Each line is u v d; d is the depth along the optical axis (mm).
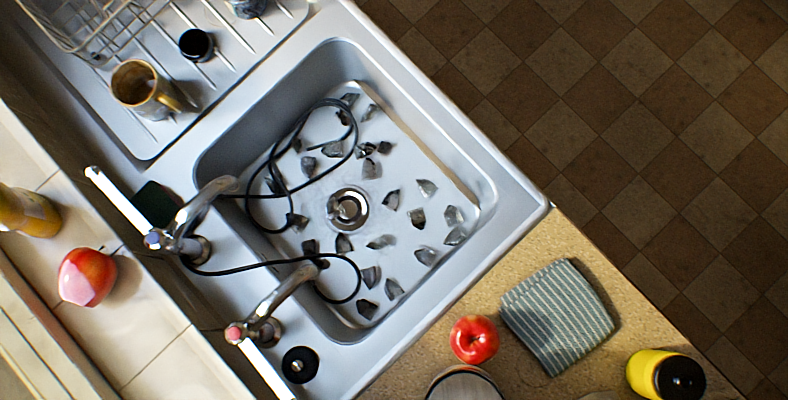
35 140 1123
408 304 1211
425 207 1403
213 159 1318
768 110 2122
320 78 1385
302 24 1302
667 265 2076
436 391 1045
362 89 1443
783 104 2122
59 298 1081
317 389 1201
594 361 1175
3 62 1330
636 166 2125
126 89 1265
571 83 2177
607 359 1174
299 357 1201
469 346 1124
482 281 1208
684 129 2132
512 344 1188
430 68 2216
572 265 1188
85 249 1026
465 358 1127
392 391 1191
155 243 1070
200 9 1326
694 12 2183
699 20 2178
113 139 1295
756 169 2099
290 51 1294
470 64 2209
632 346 1174
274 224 1420
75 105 1308
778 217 2074
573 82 2177
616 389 1166
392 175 1418
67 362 1024
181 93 1302
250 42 1309
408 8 2250
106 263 1027
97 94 1315
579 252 1203
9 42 1336
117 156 1288
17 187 1058
